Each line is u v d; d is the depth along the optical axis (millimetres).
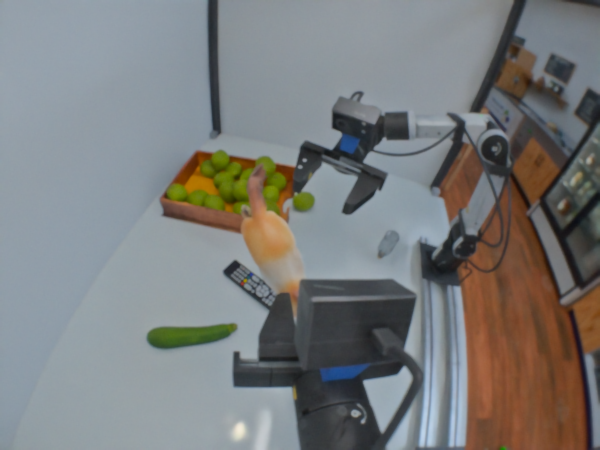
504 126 3050
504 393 1115
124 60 458
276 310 238
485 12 483
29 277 347
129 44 450
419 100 761
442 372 505
